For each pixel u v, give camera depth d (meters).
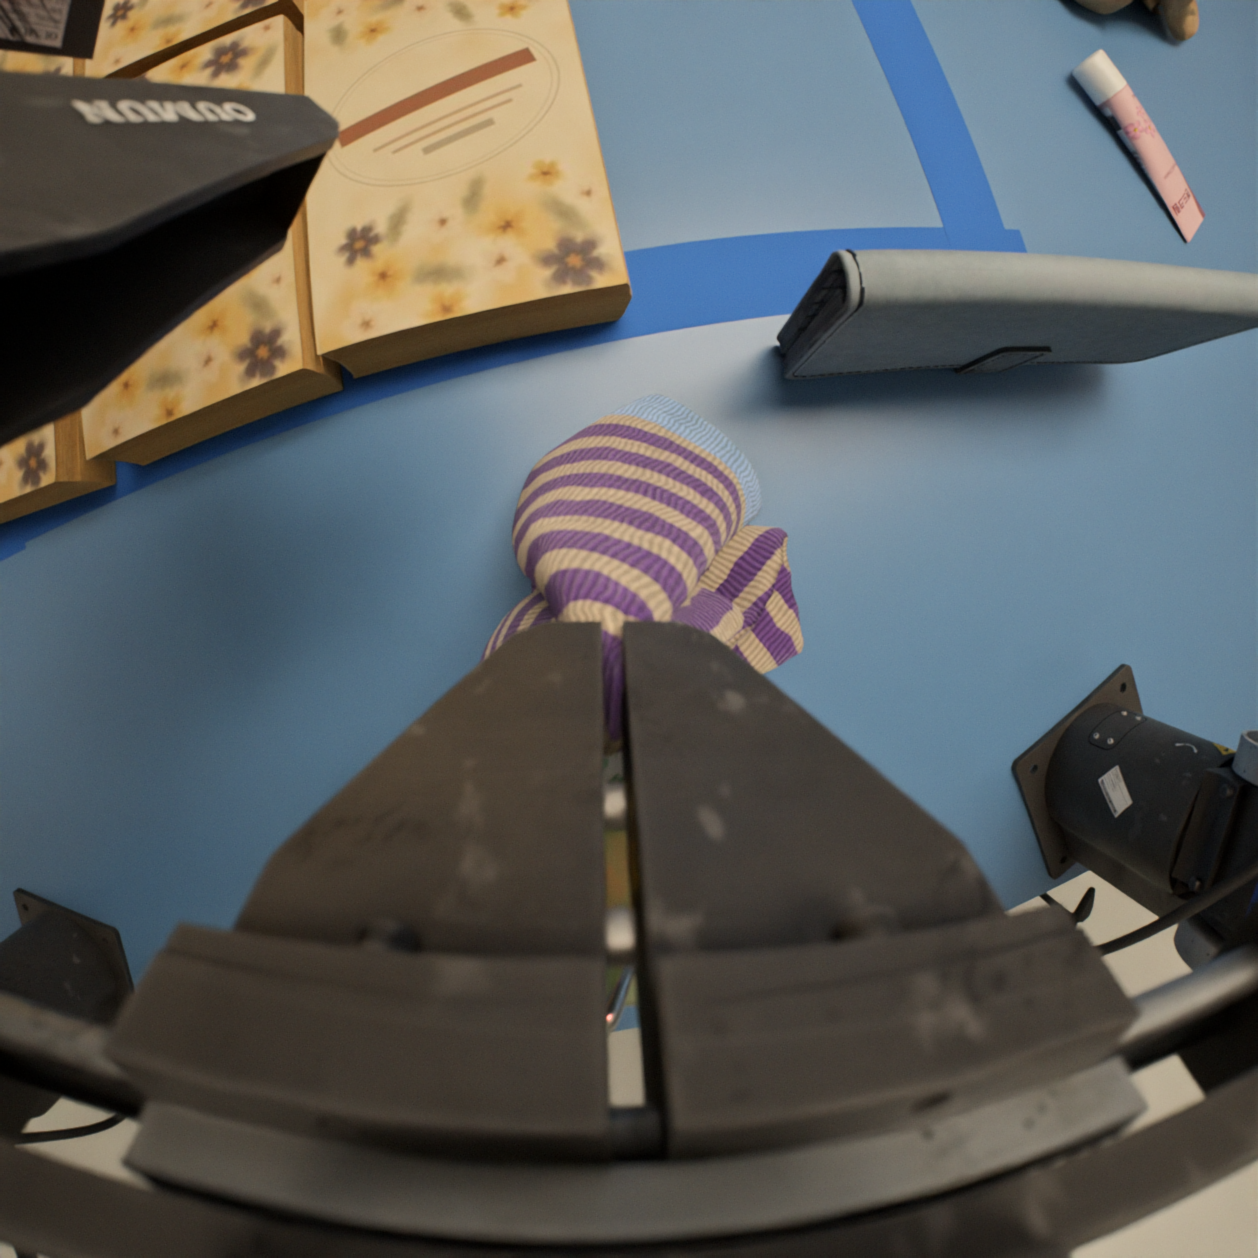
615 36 0.201
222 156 0.051
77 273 0.052
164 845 0.236
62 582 0.216
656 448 0.189
